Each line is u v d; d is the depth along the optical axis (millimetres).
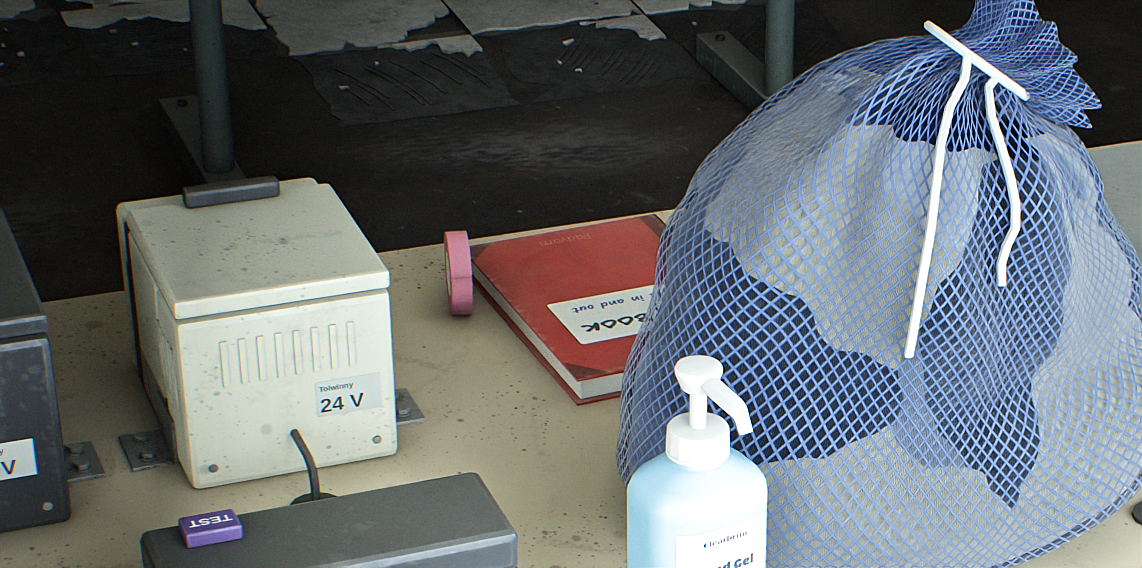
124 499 1626
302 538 1440
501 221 4132
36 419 1557
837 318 1497
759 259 1475
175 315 1576
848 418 1516
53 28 4731
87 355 1780
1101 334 1590
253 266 1617
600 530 1625
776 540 1529
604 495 1660
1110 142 4524
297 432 1642
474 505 1479
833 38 4885
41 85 4512
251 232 1657
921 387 1515
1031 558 1623
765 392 1510
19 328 1525
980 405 1550
